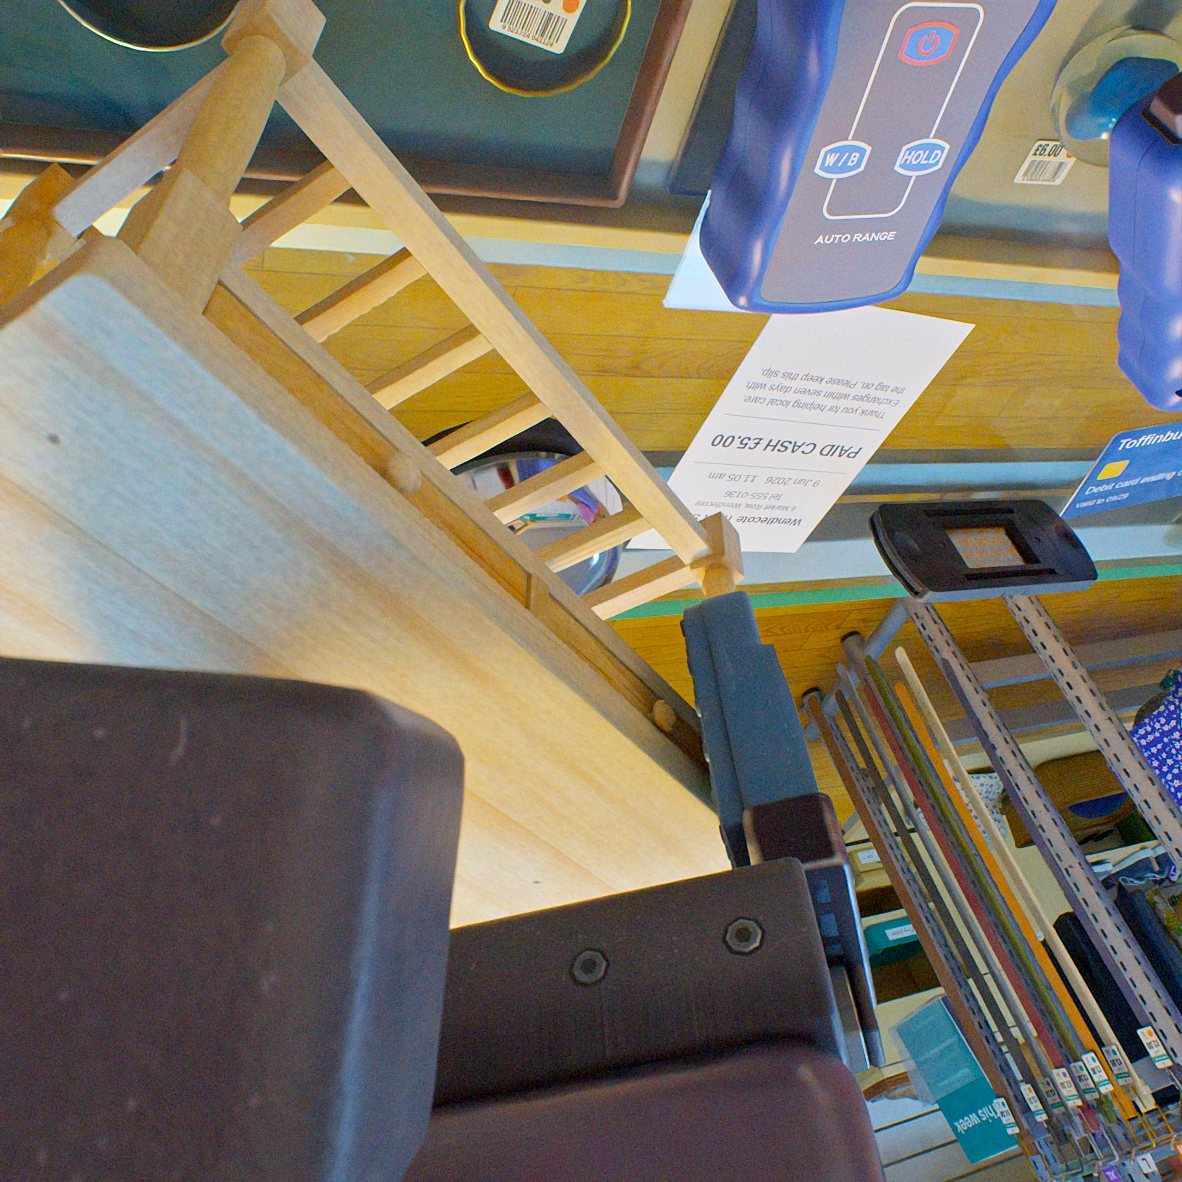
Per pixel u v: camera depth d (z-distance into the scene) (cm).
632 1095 11.0
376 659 14.1
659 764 16.1
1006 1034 202.0
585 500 31.4
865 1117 10.7
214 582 12.9
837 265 26.3
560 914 12.7
